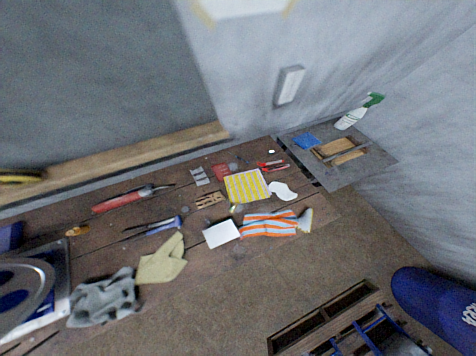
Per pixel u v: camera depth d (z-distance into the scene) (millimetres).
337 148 752
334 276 1119
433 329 851
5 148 256
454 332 754
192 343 943
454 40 526
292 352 842
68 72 189
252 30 241
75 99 223
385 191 1148
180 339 951
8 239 480
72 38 162
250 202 549
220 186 578
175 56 219
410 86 692
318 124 845
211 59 262
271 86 392
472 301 782
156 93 265
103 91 227
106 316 387
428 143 753
